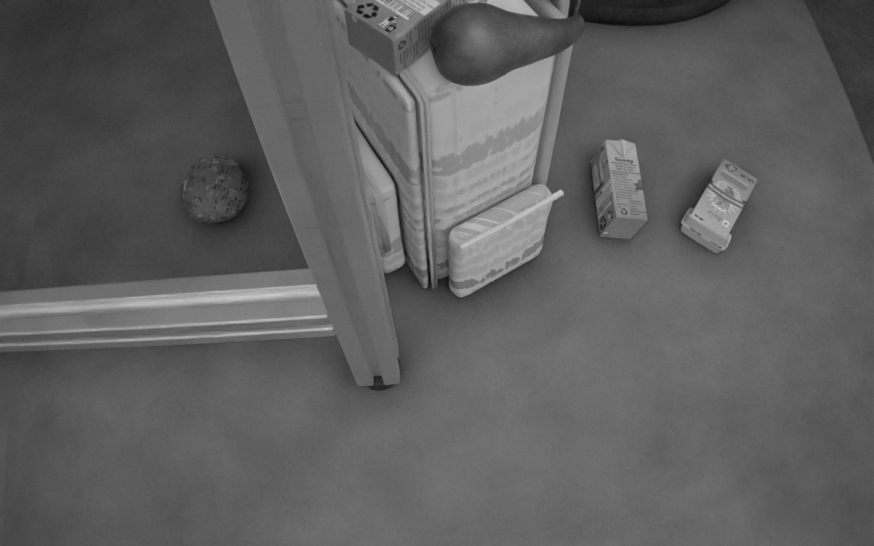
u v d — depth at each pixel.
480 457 0.782
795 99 0.981
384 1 0.535
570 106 0.972
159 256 0.888
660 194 0.914
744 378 0.811
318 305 0.617
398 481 0.772
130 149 0.958
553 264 0.875
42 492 0.759
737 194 0.866
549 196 0.737
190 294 0.623
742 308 0.847
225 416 0.802
